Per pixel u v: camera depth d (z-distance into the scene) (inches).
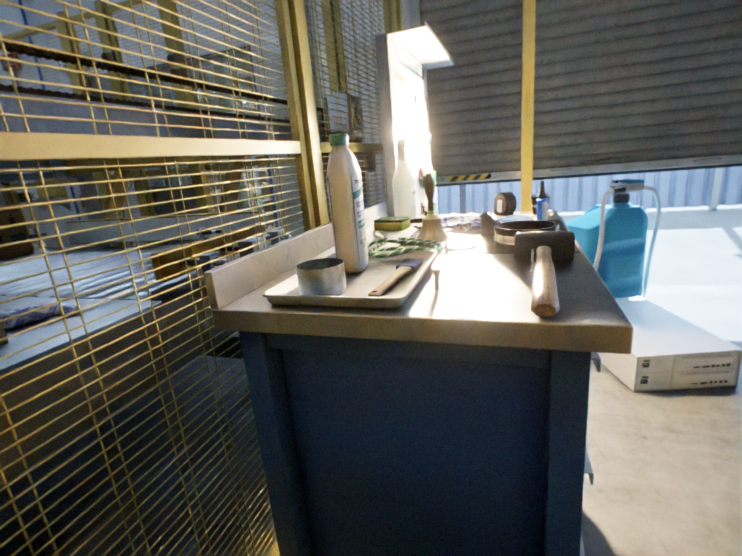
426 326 21.01
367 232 47.72
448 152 117.43
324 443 29.39
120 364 37.86
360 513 30.14
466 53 109.30
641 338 76.21
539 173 111.27
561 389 20.86
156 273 47.47
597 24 98.54
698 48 93.88
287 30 39.40
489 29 105.91
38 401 31.37
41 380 31.55
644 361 70.33
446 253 33.75
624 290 108.10
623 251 105.48
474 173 116.96
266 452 28.90
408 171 52.13
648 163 102.79
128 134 34.72
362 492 29.51
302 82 41.48
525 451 24.49
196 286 52.65
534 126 108.85
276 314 23.84
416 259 30.64
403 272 27.80
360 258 29.70
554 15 100.73
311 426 29.34
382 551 30.48
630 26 96.74
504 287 24.41
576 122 105.51
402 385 25.97
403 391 26.07
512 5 103.09
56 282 56.71
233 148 31.91
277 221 140.12
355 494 29.78
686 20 93.22
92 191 96.56
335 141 27.96
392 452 27.67
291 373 28.59
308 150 43.29
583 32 100.10
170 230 75.28
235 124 47.99
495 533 26.80
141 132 35.93
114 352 37.28
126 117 34.54
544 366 21.14
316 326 23.18
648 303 91.80
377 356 25.97
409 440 26.96
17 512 18.82
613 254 104.94
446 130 115.98
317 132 44.28
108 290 48.53
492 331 19.96
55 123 29.22
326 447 29.43
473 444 25.50
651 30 95.65
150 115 36.81
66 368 33.30
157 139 25.13
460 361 22.57
